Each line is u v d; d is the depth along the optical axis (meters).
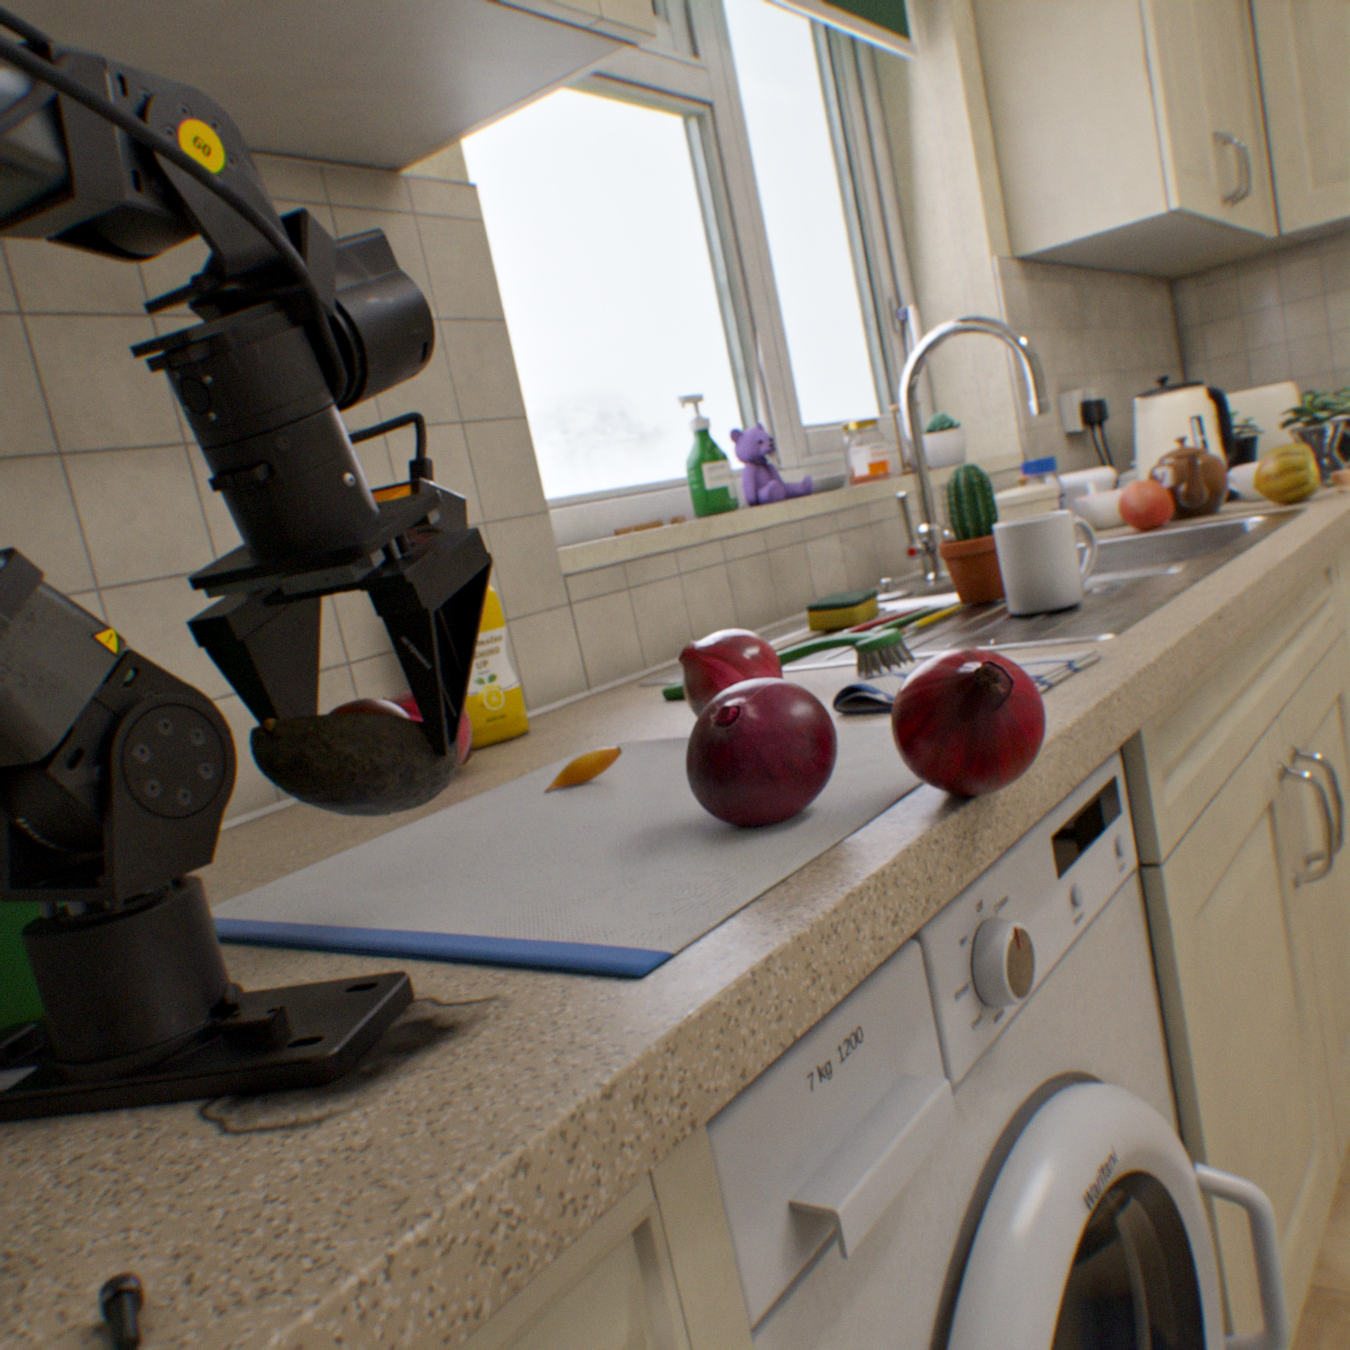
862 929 0.507
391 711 0.576
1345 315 3.118
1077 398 2.533
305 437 0.524
